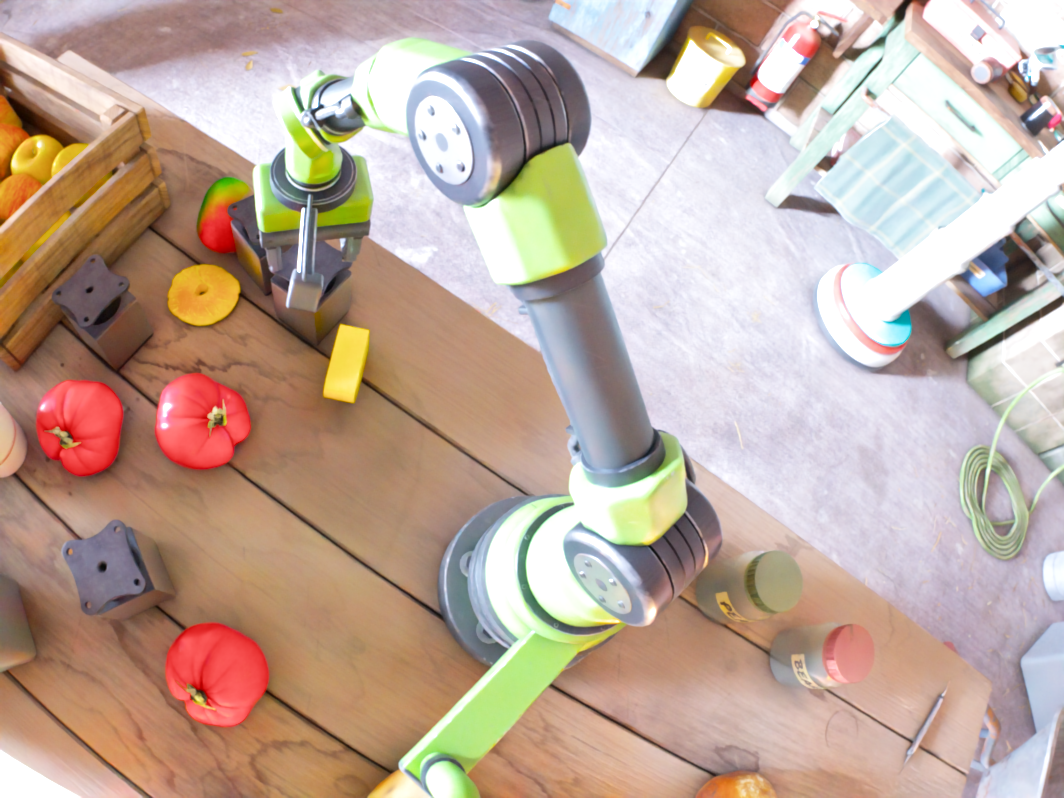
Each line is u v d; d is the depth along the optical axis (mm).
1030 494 2054
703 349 1801
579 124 249
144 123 538
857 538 1709
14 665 438
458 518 632
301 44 1868
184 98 1664
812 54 1952
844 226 2263
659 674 624
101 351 547
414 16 2064
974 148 1527
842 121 1748
